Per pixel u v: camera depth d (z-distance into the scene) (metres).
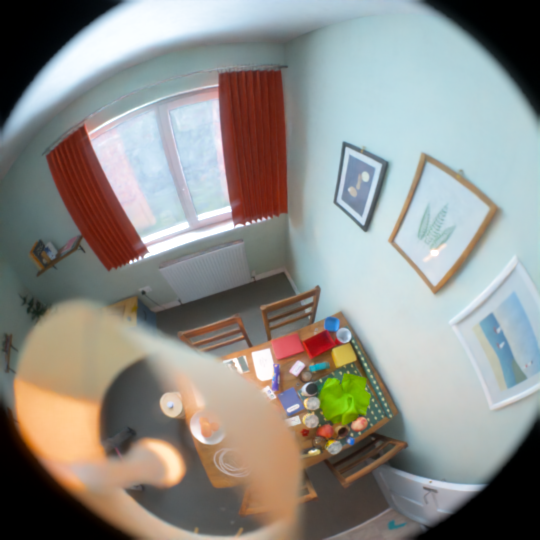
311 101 0.782
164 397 1.124
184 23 0.206
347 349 1.016
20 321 0.580
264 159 1.267
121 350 0.198
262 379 0.999
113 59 0.222
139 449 0.099
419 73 0.223
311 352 1.095
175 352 0.116
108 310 1.568
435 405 0.504
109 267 1.313
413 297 0.642
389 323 0.825
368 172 0.671
